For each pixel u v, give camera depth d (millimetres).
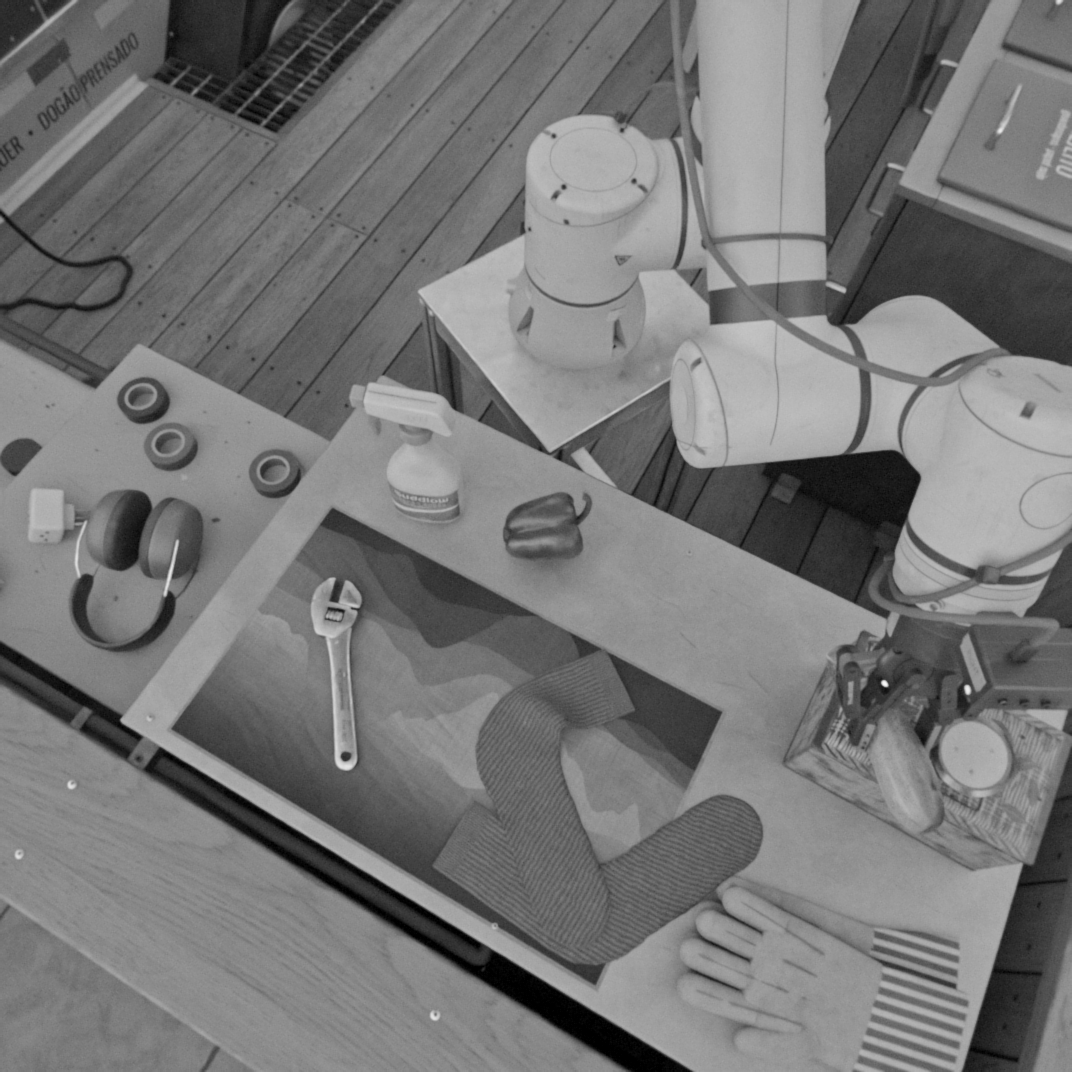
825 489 2103
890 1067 777
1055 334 1443
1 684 922
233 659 955
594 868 866
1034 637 550
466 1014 801
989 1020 935
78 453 1149
